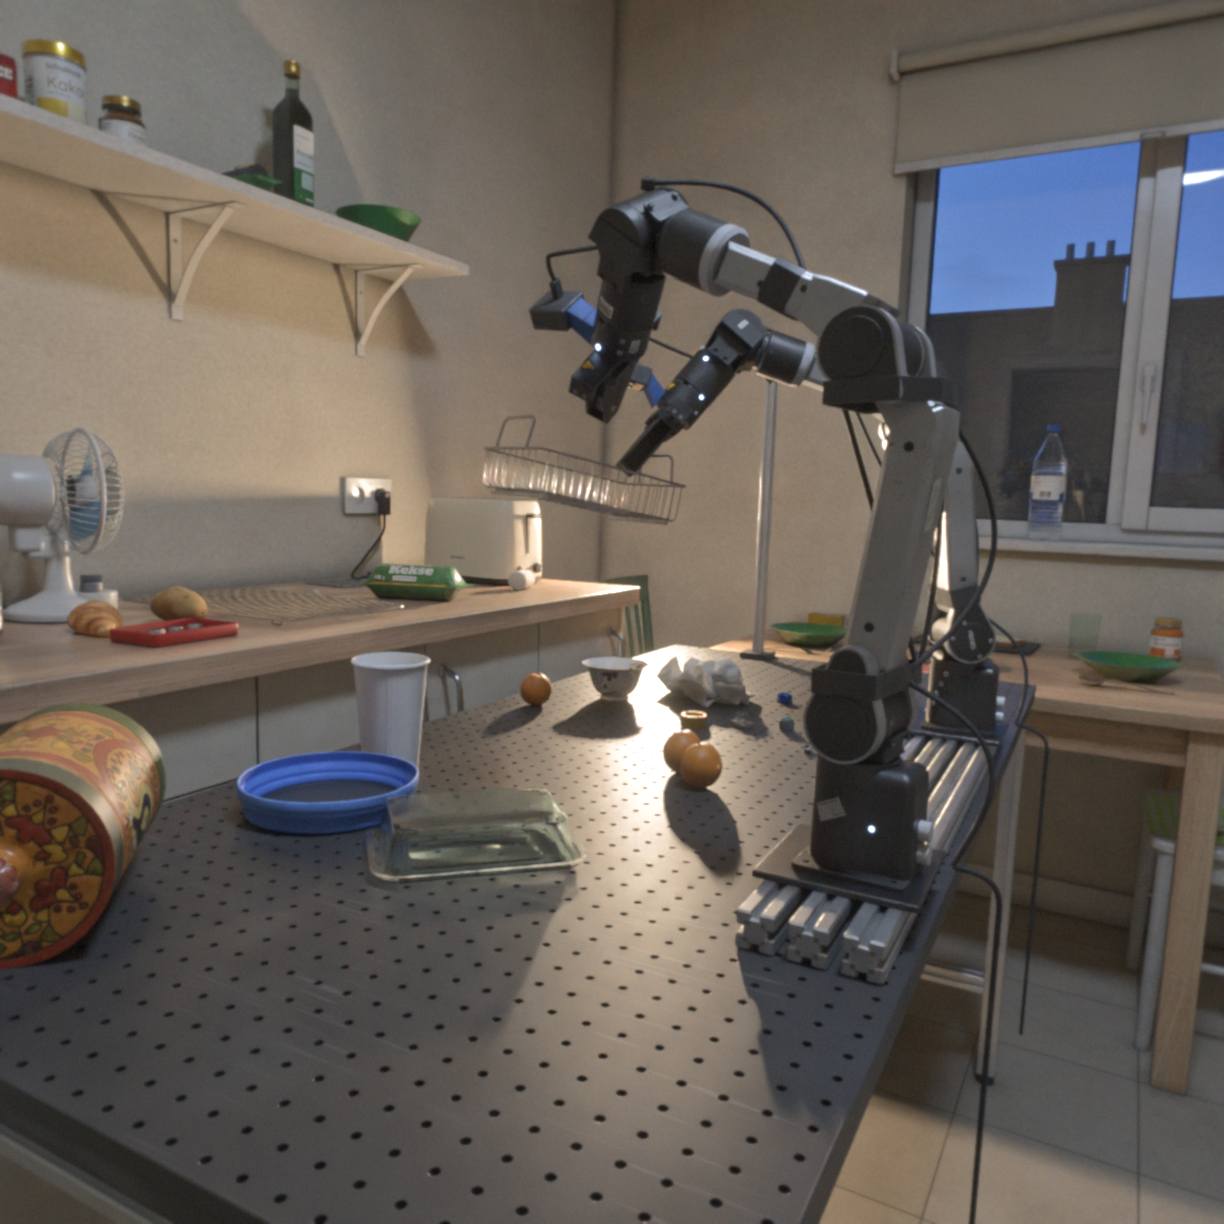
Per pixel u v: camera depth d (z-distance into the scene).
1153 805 2.147
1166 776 2.383
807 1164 0.474
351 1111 0.503
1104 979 2.267
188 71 1.742
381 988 0.628
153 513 1.759
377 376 2.236
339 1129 0.489
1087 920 2.589
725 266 0.778
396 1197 0.443
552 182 2.799
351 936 0.699
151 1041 0.561
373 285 2.199
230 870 0.811
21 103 1.289
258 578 1.984
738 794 1.060
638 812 0.990
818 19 2.728
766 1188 0.456
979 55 2.494
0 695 0.955
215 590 1.699
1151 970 1.948
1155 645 2.342
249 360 1.916
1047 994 2.189
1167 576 2.435
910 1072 1.874
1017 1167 1.614
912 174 2.711
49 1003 0.598
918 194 2.757
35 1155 0.535
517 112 2.620
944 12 2.564
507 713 1.411
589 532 3.169
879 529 0.717
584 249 0.911
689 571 3.093
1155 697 1.891
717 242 0.775
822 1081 0.542
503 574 2.095
